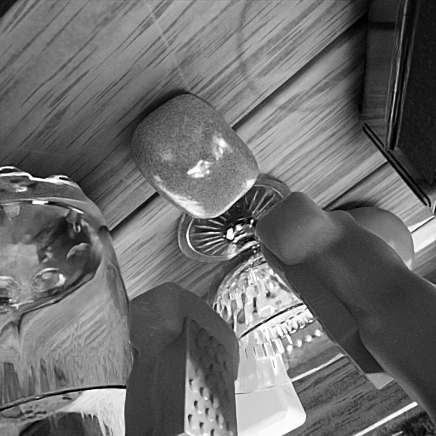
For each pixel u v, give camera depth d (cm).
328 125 24.2
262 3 17.7
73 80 17.3
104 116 19.0
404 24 16.4
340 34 20.9
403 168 21.5
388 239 27.9
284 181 26.4
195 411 10.4
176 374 10.9
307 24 19.1
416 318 8.5
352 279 9.9
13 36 15.4
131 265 27.2
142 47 17.3
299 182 27.0
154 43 17.4
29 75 16.6
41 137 18.6
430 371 7.9
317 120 23.7
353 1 19.1
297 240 10.8
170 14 16.7
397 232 28.4
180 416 10.1
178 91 19.3
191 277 30.5
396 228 28.5
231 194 19.1
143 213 24.3
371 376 9.9
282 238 10.8
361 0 19.2
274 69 20.2
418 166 20.1
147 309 11.9
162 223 25.4
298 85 21.5
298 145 24.6
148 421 10.8
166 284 12.2
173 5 16.5
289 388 31.9
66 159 19.9
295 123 23.3
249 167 18.8
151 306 11.8
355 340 9.1
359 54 21.4
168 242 26.8
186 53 18.1
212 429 10.7
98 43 16.6
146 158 17.6
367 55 20.3
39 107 17.6
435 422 7.5
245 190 19.4
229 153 17.7
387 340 8.6
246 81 20.2
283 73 20.6
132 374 12.0
